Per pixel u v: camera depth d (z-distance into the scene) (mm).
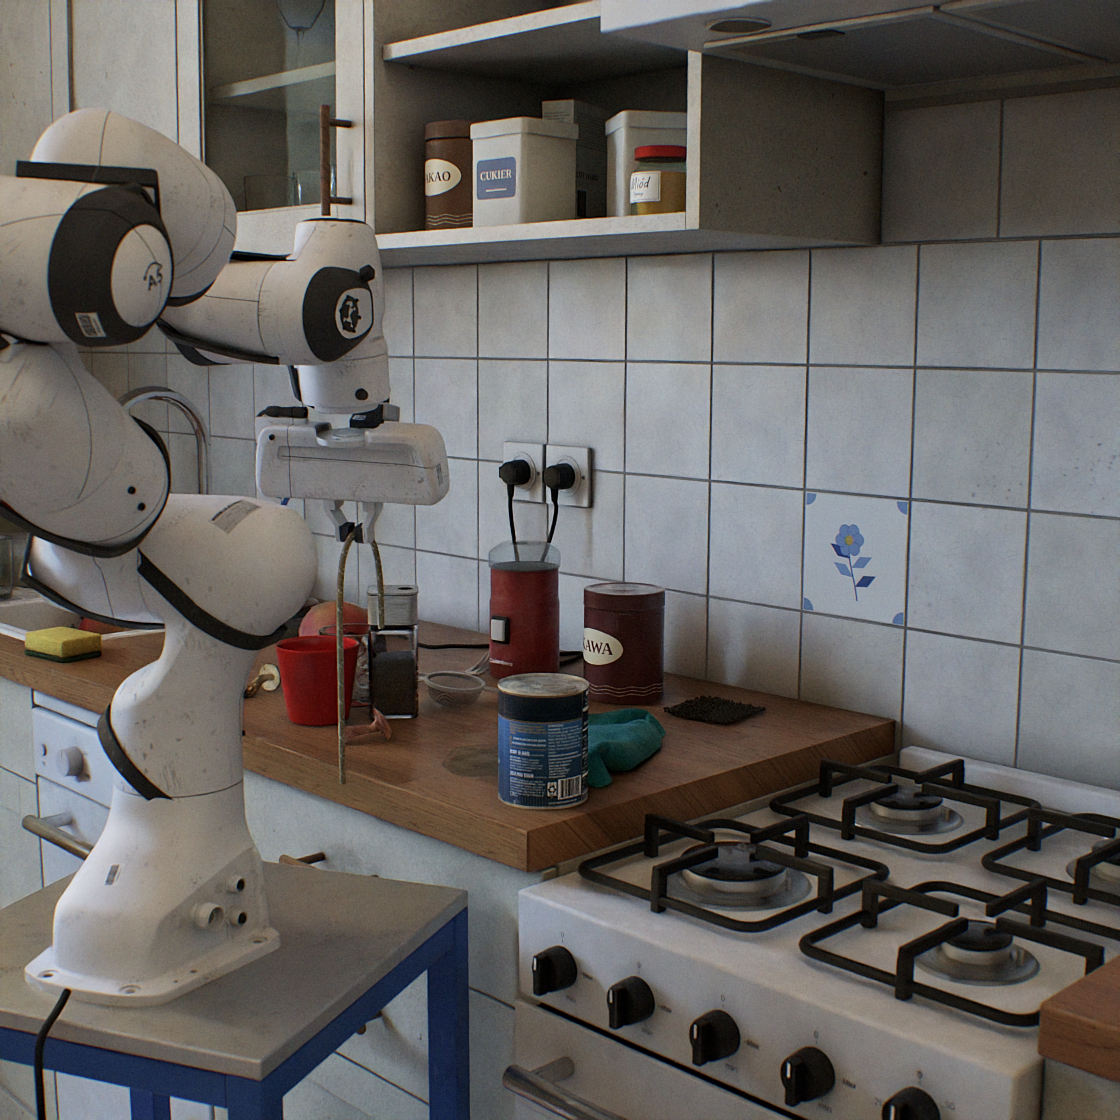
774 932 1280
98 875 1246
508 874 1438
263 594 1228
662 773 1572
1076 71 1563
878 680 1809
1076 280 1580
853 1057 1124
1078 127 1561
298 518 1264
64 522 1112
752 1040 1194
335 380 1473
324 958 1288
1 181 1014
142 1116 1592
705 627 1994
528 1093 1293
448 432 2325
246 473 2737
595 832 1451
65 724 2066
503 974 1459
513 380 2210
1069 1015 1011
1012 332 1639
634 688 1863
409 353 2373
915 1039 1084
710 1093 1224
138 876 1237
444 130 1854
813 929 1286
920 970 1201
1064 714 1639
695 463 1979
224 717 1282
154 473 1153
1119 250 1543
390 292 2392
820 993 1159
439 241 1816
